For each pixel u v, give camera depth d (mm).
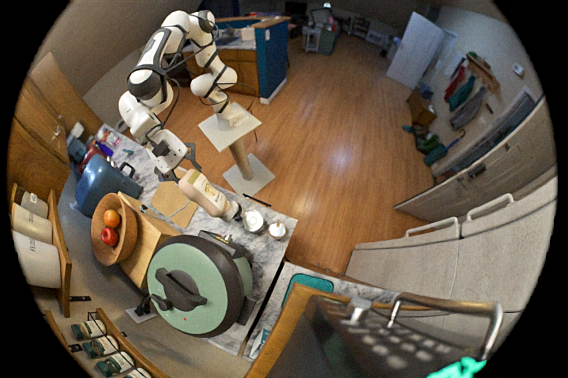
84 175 379
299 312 206
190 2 1600
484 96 696
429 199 1127
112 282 287
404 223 1517
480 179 585
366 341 69
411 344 51
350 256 1357
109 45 868
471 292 162
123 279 358
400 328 91
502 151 315
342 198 1655
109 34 685
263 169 1774
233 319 277
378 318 131
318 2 4124
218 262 330
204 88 646
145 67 214
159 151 291
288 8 4755
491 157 414
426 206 1243
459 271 264
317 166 1821
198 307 261
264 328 449
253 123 982
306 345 115
